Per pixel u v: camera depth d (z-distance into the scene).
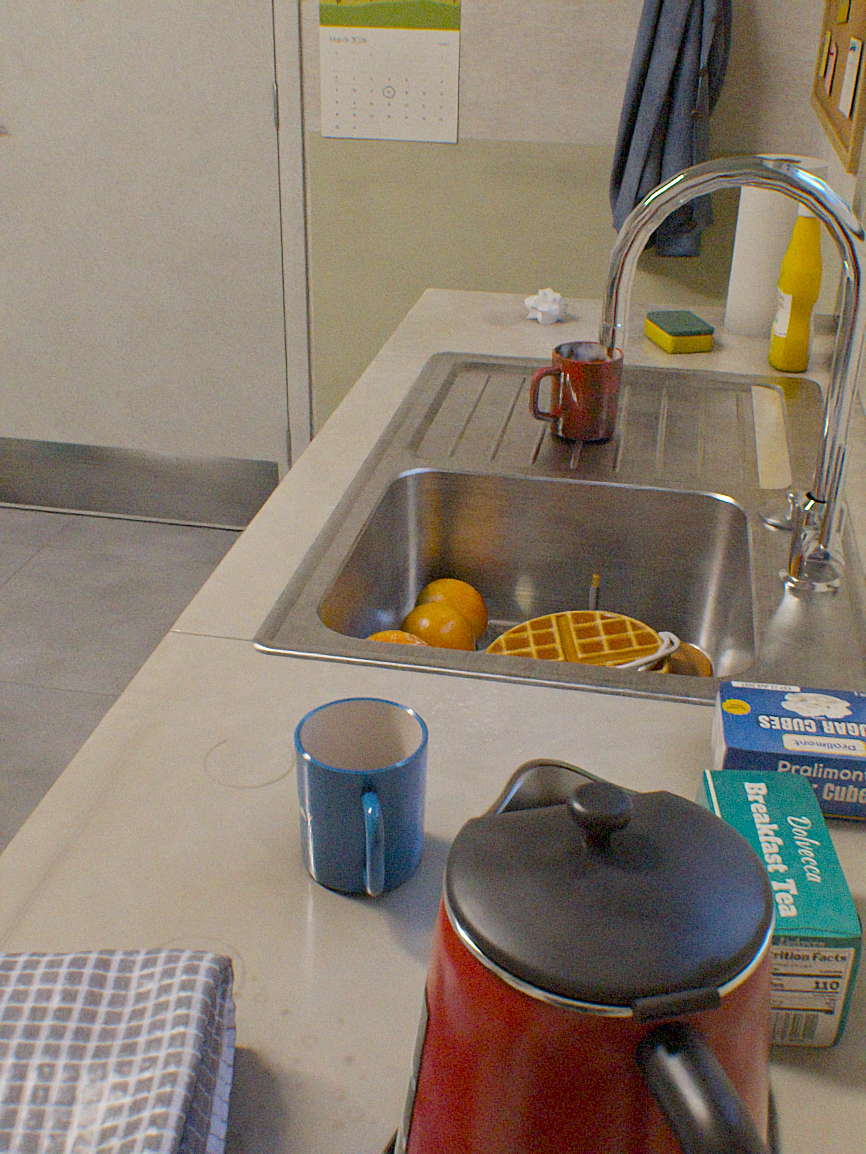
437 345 1.741
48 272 3.079
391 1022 0.683
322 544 1.184
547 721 0.939
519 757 0.898
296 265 2.936
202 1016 0.589
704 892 0.449
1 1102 0.554
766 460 1.393
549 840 0.472
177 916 0.752
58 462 3.314
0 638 2.815
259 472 3.214
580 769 0.530
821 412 1.518
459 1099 0.461
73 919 0.749
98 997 0.606
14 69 2.872
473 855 0.468
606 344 1.062
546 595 1.387
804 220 1.595
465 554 1.386
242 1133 0.620
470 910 0.445
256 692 0.967
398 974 0.714
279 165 2.863
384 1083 0.648
